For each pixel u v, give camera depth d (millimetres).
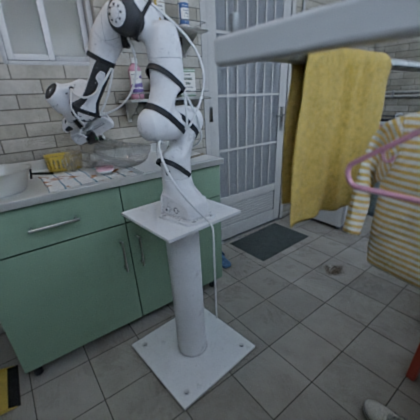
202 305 1252
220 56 363
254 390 1171
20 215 988
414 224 453
